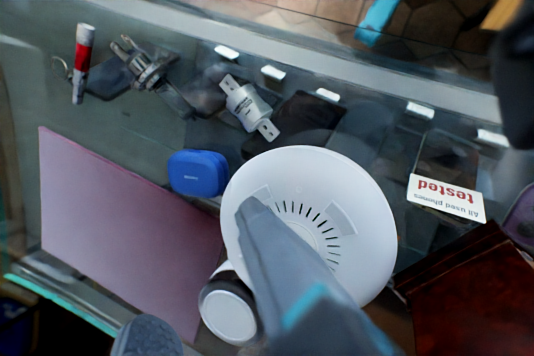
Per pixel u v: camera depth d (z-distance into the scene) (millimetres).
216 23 271
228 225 248
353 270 215
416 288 244
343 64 242
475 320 181
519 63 56
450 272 230
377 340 58
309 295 60
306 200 213
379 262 208
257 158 230
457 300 203
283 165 215
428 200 216
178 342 135
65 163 382
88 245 416
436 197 219
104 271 421
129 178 348
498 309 177
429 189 225
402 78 230
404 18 1000
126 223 374
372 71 236
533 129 56
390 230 205
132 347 113
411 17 992
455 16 953
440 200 217
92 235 406
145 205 352
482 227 226
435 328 198
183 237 345
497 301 181
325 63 247
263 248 87
